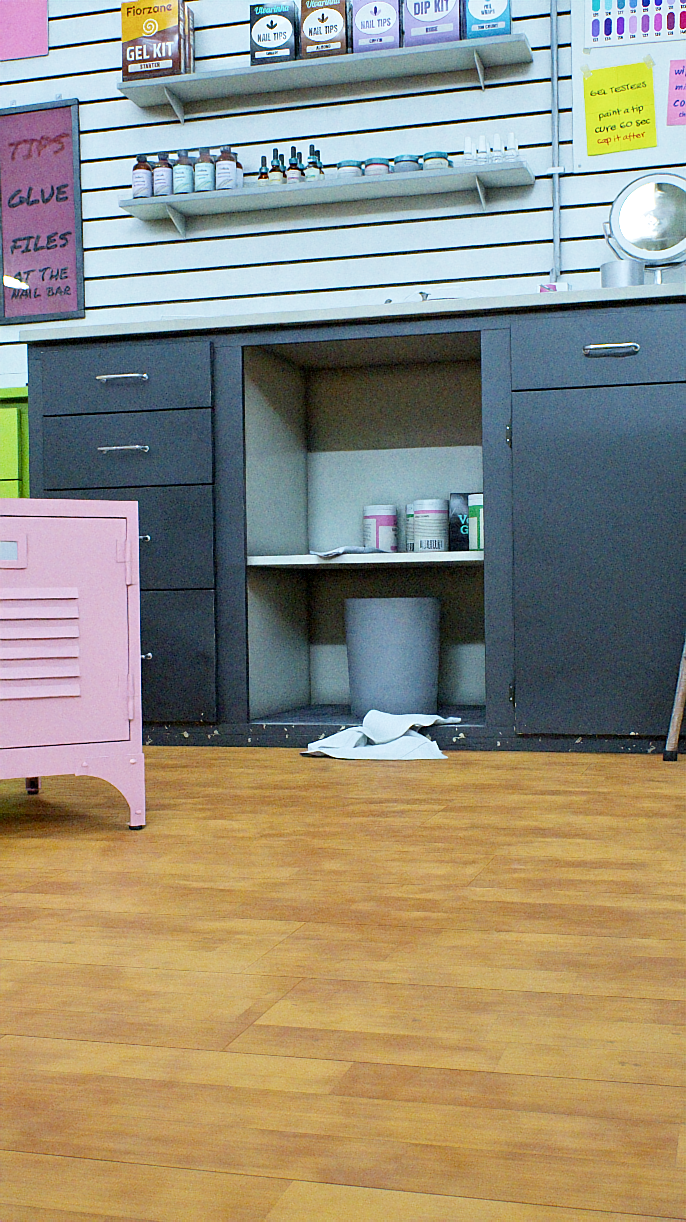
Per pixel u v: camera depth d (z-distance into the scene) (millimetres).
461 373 3400
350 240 3480
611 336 2735
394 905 1412
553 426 2768
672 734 2602
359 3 3328
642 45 3273
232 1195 727
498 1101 857
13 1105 862
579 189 3327
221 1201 720
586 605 2756
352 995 1092
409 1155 776
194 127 3586
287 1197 723
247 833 1863
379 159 3326
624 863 1616
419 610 3062
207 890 1498
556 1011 1042
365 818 1977
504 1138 798
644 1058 933
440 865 1620
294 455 3405
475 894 1459
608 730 2749
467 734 2844
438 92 3428
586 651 2758
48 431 3063
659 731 2722
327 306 3498
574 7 3313
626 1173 747
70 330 3032
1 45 3723
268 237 3537
